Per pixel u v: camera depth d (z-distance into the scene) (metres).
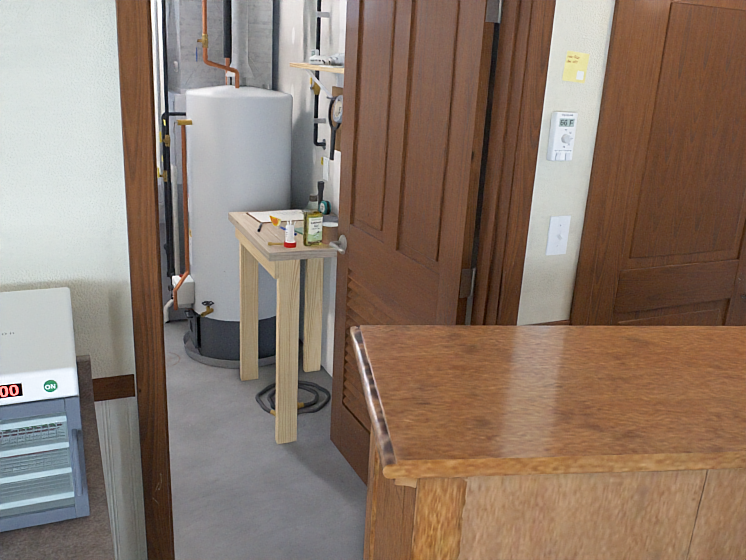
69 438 1.124
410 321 2.390
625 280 2.174
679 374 1.229
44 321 1.264
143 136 1.461
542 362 1.249
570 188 1.974
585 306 2.110
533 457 0.949
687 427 1.048
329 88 3.505
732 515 1.024
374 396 1.106
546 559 1.008
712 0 1.991
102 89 1.419
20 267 1.459
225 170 3.565
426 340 1.319
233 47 3.618
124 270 1.548
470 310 2.439
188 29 3.954
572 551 1.009
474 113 1.933
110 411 1.634
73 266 1.502
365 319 2.721
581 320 2.121
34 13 1.330
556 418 1.056
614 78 1.897
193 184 3.687
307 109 3.833
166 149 3.930
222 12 3.999
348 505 2.747
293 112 4.061
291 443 3.157
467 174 1.992
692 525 1.021
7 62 1.337
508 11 1.818
